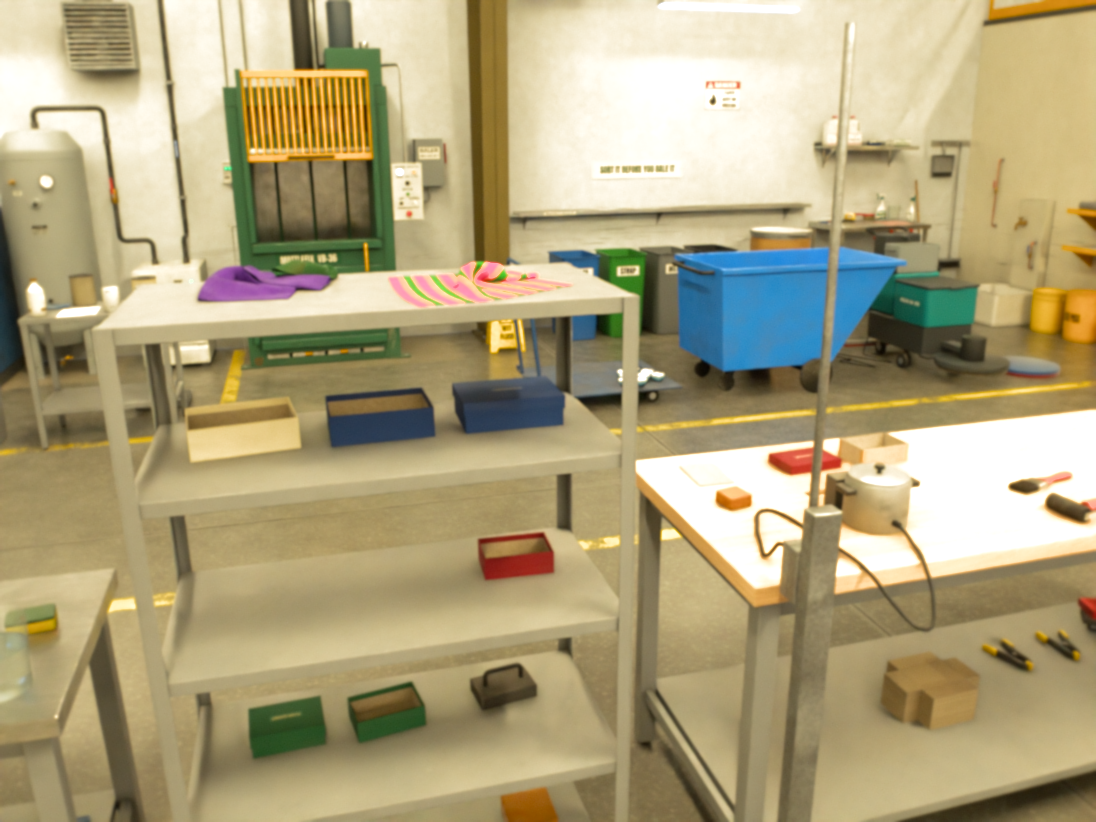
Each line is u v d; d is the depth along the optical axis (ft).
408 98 25.033
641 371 20.455
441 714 6.765
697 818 7.910
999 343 25.267
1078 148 25.897
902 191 29.975
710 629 10.945
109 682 6.960
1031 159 27.651
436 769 6.173
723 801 7.201
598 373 20.983
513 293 5.396
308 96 21.924
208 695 6.875
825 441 8.674
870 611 11.293
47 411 17.230
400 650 5.551
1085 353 24.064
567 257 26.836
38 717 5.160
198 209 24.392
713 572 12.360
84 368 23.626
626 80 26.501
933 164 29.756
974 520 6.882
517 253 27.093
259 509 14.592
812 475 5.549
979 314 27.792
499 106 23.981
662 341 25.876
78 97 22.867
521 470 5.427
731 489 7.261
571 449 5.650
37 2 22.034
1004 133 28.627
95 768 8.580
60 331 22.271
